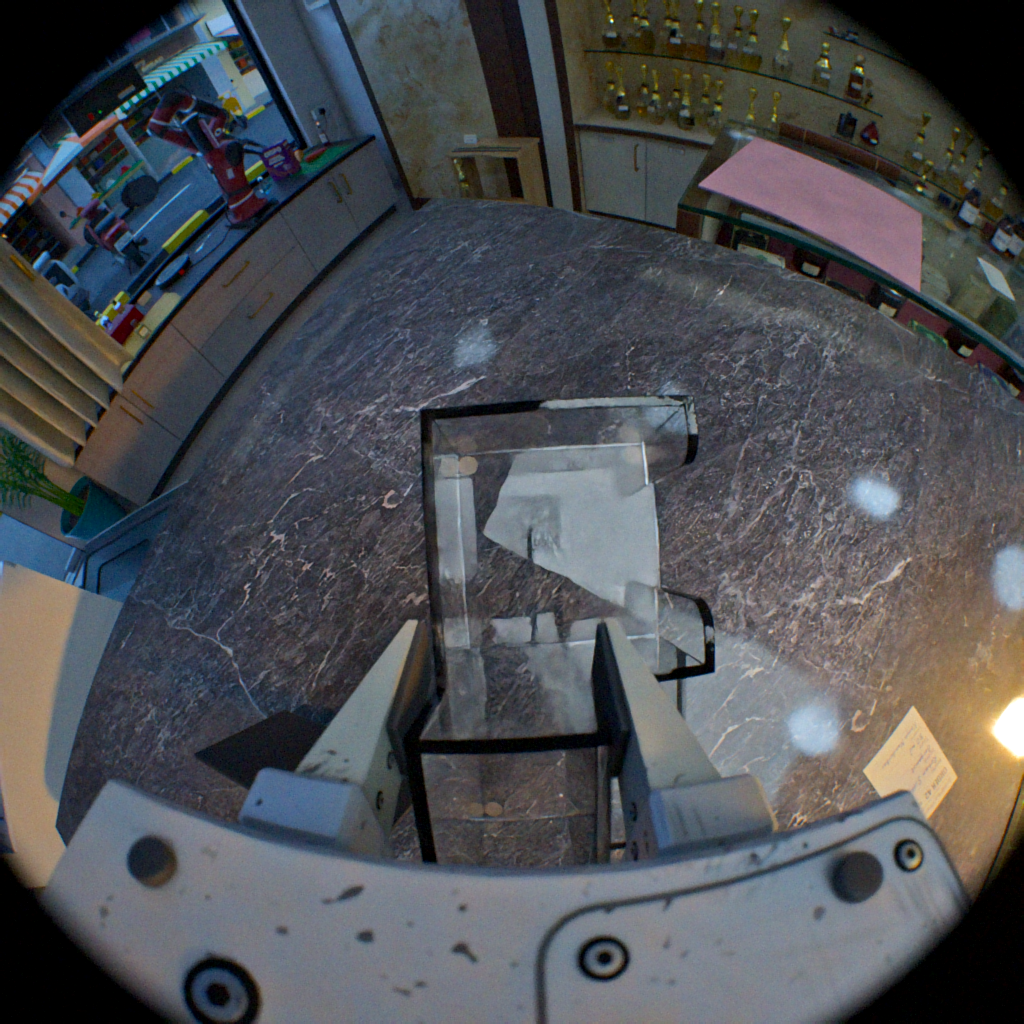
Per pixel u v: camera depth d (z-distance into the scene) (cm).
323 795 5.2
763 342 39.9
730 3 67.1
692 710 29.1
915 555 28.9
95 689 39.1
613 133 132.0
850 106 79.5
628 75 119.1
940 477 30.6
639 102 123.8
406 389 45.3
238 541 42.3
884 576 29.1
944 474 30.6
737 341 40.4
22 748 41.4
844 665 27.5
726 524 33.9
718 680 29.6
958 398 32.8
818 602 29.9
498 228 54.6
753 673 29.1
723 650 30.3
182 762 33.8
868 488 32.2
